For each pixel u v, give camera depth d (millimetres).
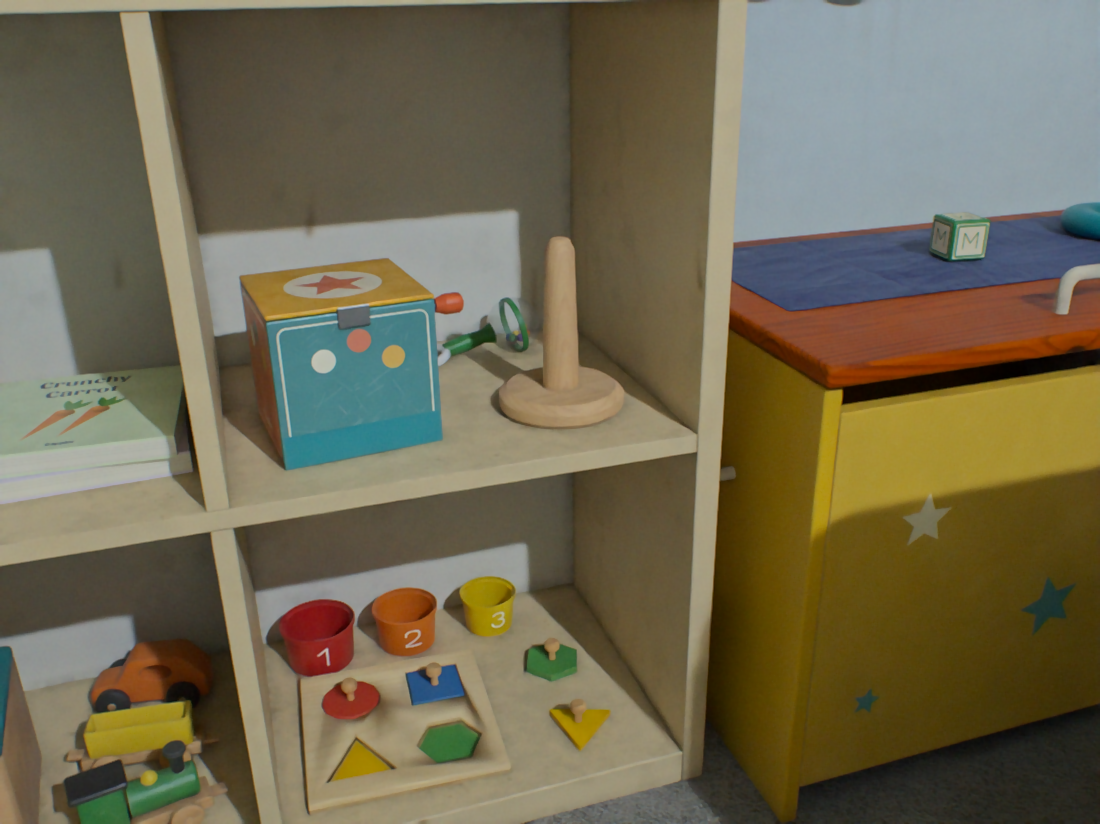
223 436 804
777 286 914
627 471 985
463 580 1167
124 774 835
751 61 1068
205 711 1011
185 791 860
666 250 824
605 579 1098
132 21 579
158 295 938
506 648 1100
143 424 763
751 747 946
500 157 992
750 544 889
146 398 812
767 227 1150
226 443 815
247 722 783
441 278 1020
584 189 989
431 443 809
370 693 1015
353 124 936
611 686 1038
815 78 1099
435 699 1005
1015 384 800
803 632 826
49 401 809
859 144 1148
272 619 1106
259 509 719
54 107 853
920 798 937
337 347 746
